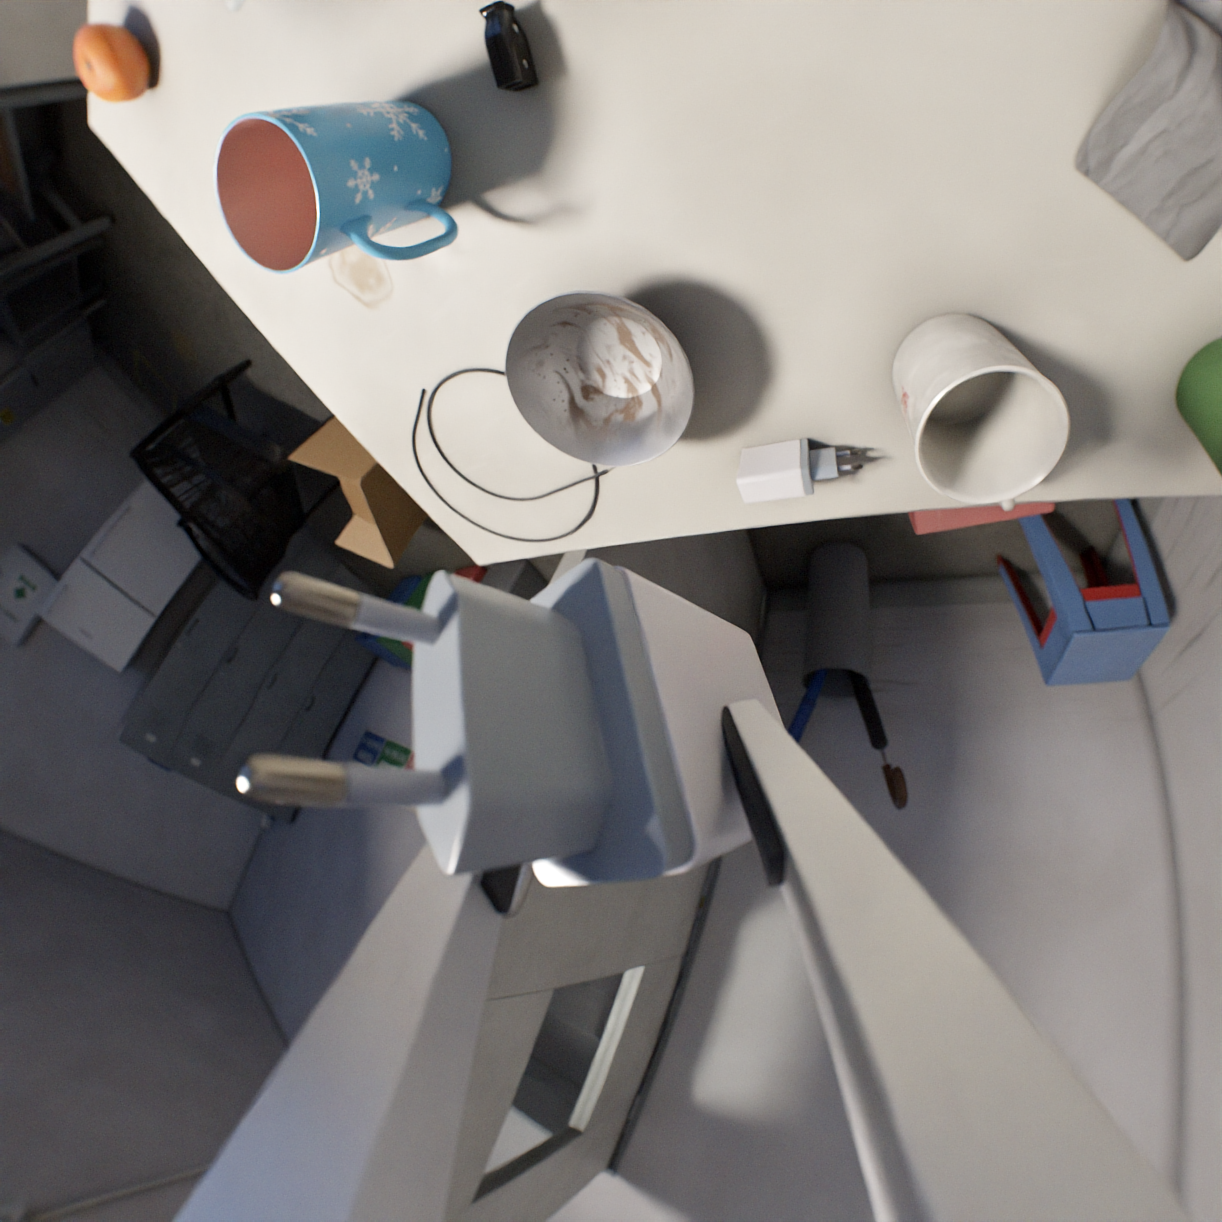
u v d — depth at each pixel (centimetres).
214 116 12.7
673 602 7.4
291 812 209.4
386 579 269.9
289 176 14.5
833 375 24.9
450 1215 21.3
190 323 111.6
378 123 12.5
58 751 116.0
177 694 161.1
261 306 30.0
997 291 15.7
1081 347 15.2
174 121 12.1
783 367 25.8
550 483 43.1
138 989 76.1
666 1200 44.6
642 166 17.1
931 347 17.7
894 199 14.4
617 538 47.4
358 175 13.3
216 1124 47.0
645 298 24.6
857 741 108.3
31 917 59.7
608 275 23.8
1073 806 65.3
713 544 105.7
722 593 111.1
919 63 7.9
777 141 14.0
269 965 142.6
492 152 17.4
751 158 15.3
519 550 55.4
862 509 33.3
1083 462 20.6
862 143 12.5
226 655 188.1
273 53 9.8
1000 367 13.4
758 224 18.5
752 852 103.3
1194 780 41.8
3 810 80.7
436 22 9.9
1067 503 81.4
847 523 120.6
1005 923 59.8
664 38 10.4
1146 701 64.6
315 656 237.2
